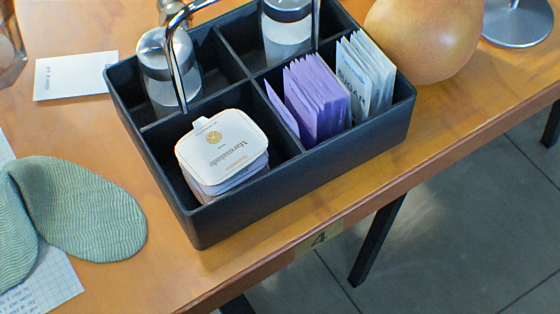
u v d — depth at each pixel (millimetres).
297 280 1225
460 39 456
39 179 463
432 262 1234
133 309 431
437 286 1211
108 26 553
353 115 485
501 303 1191
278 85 480
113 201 466
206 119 443
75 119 507
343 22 487
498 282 1210
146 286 438
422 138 488
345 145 439
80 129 502
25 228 448
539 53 523
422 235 1262
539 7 539
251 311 1153
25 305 434
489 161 1337
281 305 1203
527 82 510
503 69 517
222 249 449
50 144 496
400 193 493
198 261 446
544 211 1278
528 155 1341
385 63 438
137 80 484
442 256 1239
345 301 1202
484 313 1183
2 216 463
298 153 435
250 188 415
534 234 1255
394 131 463
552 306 1185
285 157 468
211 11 557
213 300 444
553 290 1200
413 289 1209
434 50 455
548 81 510
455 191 1306
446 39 452
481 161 1337
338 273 1229
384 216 1032
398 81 453
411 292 1207
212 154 429
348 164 464
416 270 1227
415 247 1250
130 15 558
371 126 438
